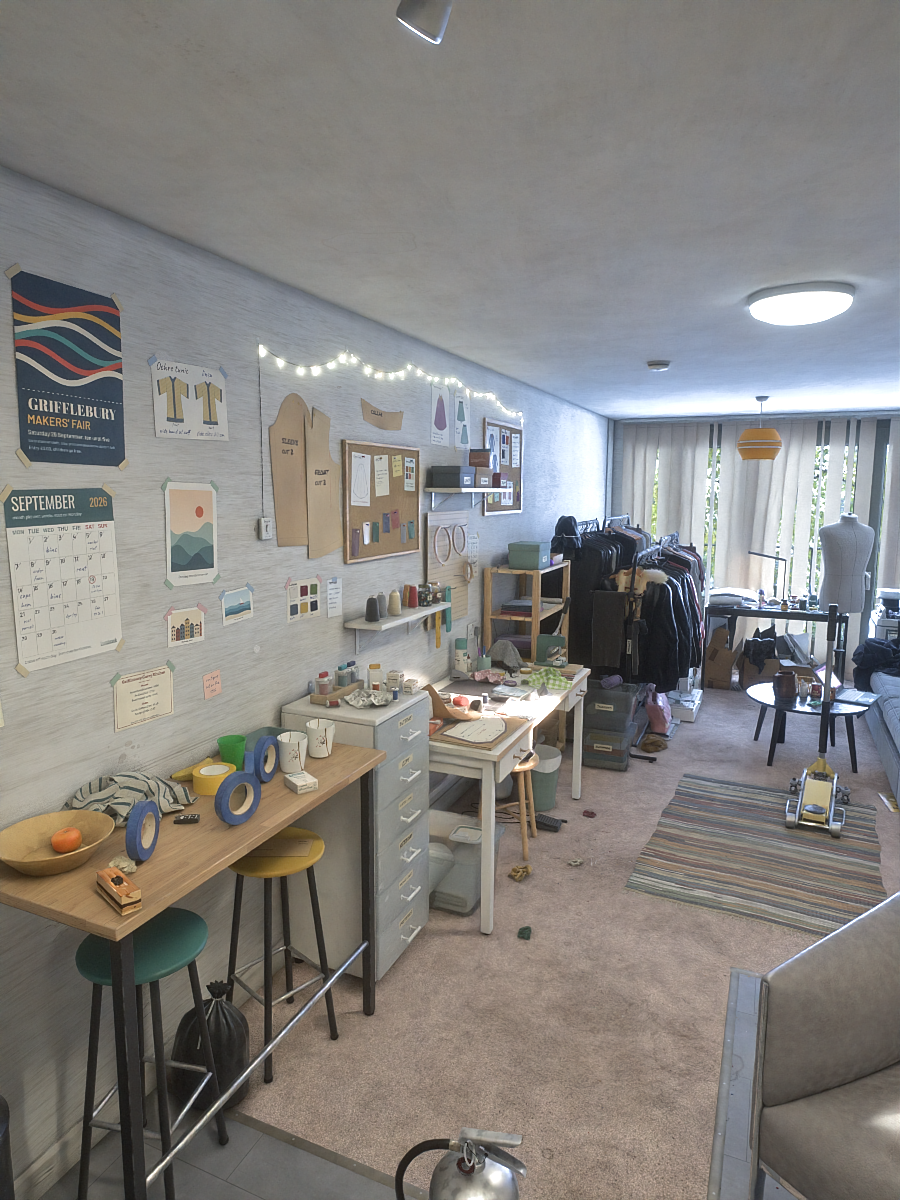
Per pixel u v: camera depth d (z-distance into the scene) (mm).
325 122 1414
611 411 6601
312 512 2754
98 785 1944
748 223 1937
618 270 2357
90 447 1860
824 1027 1573
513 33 1135
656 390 5194
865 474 6528
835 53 1182
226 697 2386
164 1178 1751
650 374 4476
